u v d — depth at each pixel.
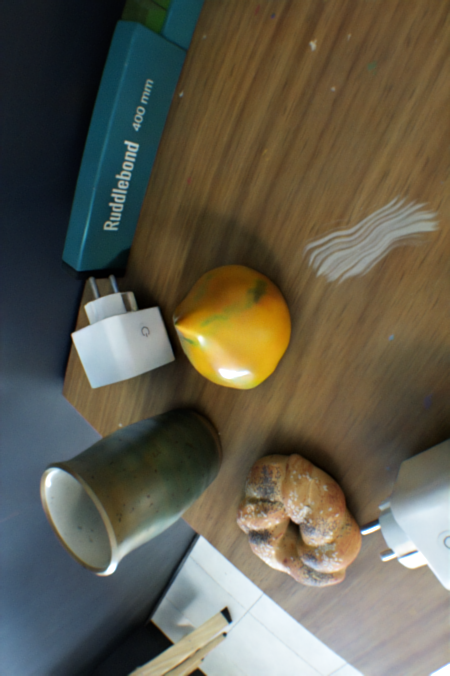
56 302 0.339
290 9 0.201
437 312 0.190
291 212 0.224
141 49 0.215
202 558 1.666
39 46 0.210
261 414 0.261
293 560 0.233
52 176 0.270
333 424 0.233
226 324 0.203
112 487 0.203
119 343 0.252
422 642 0.222
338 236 0.211
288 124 0.215
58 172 0.272
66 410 0.435
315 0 0.192
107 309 0.266
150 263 0.294
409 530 0.161
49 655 0.922
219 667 1.774
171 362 0.300
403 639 0.229
